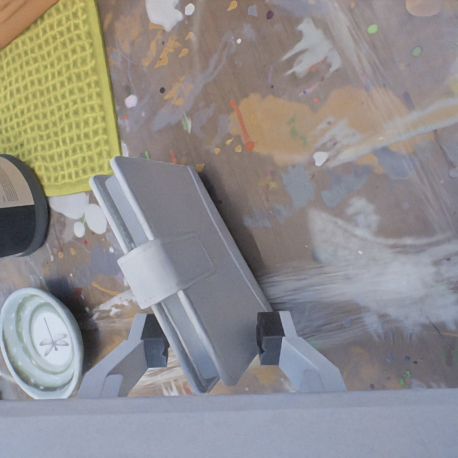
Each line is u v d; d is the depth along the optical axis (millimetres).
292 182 177
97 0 219
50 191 255
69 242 257
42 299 261
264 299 179
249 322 155
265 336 130
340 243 170
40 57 244
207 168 198
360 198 164
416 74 148
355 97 159
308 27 165
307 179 174
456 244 149
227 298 150
